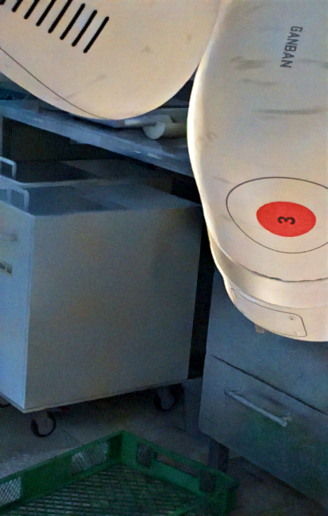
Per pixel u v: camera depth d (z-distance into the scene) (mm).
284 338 2538
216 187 370
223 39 369
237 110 349
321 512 2802
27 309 2917
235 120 349
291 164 348
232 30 370
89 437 3133
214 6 329
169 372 3275
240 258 406
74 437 3125
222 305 2715
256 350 2624
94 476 2894
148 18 308
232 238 396
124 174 3557
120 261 3050
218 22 399
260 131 346
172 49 317
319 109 342
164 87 327
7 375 3047
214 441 2852
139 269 3099
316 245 381
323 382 2445
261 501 2834
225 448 2854
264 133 346
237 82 351
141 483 2877
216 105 354
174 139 3068
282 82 346
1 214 2988
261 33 359
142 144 2928
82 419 3254
